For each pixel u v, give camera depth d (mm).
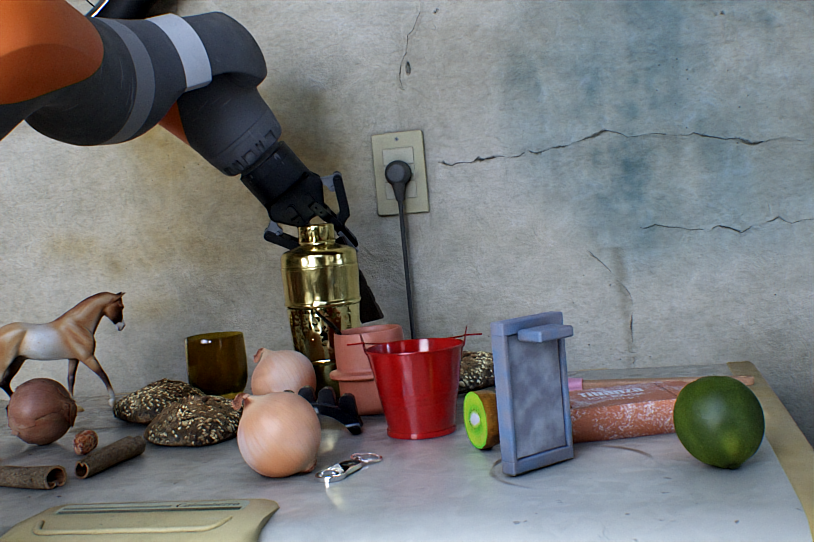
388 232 1535
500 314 1510
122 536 815
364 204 1539
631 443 966
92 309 1380
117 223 1625
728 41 1414
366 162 1533
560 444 920
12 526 885
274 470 938
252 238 1580
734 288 1439
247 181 1329
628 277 1468
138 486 974
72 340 1358
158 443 1129
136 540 808
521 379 892
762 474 835
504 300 1507
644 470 875
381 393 1069
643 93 1443
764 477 826
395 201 1522
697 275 1448
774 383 1438
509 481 879
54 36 915
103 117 1062
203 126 1274
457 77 1495
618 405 984
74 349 1359
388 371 1049
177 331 1619
